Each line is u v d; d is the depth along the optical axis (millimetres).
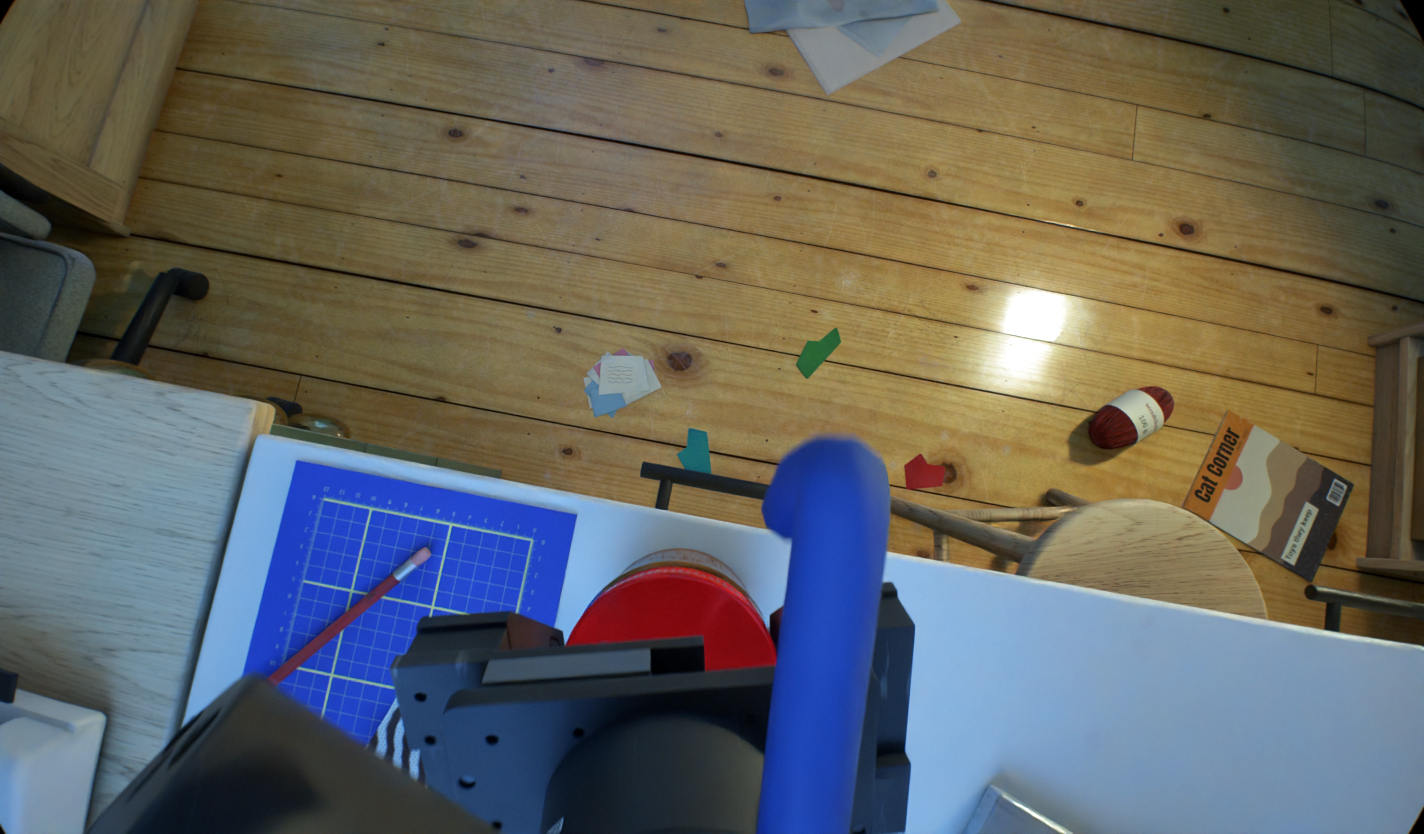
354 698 384
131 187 1208
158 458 417
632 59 1264
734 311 1204
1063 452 1181
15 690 369
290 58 1253
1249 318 1220
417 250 1208
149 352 1176
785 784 51
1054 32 1288
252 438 426
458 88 1251
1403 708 395
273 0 1269
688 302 1204
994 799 373
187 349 1178
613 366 1182
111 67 1085
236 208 1213
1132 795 386
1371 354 1215
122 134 1126
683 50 1268
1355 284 1233
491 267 1207
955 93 1267
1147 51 1287
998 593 400
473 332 1191
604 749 146
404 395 1174
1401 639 1148
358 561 394
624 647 167
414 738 169
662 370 1188
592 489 1159
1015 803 370
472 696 151
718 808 129
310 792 65
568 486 1159
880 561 50
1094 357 1205
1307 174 1260
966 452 1178
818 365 1192
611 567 399
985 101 1266
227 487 416
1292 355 1212
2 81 899
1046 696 393
